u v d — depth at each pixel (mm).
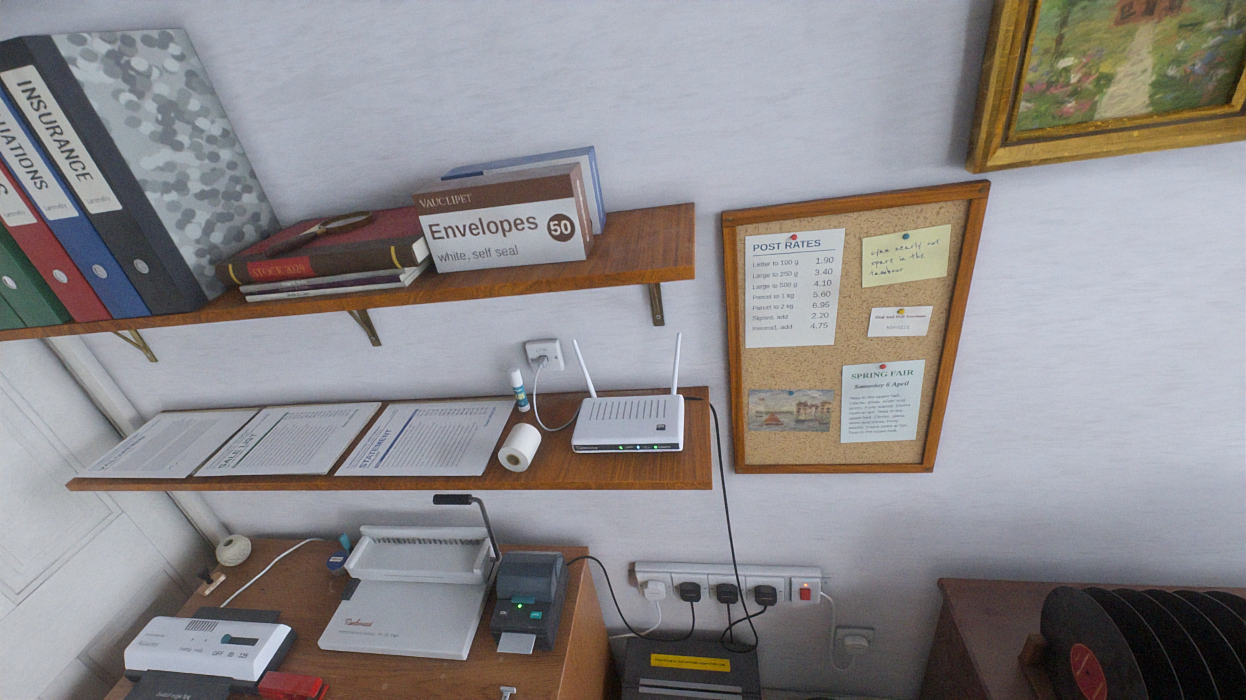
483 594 1203
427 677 1094
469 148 866
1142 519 1027
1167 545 1049
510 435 922
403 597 1233
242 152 929
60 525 1283
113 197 735
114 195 733
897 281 853
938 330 886
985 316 871
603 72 775
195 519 1553
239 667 1120
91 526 1349
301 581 1365
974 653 1010
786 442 1060
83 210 758
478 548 1257
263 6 806
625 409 958
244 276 793
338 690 1105
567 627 1132
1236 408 882
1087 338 862
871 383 957
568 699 1113
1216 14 622
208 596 1378
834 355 941
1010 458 1004
